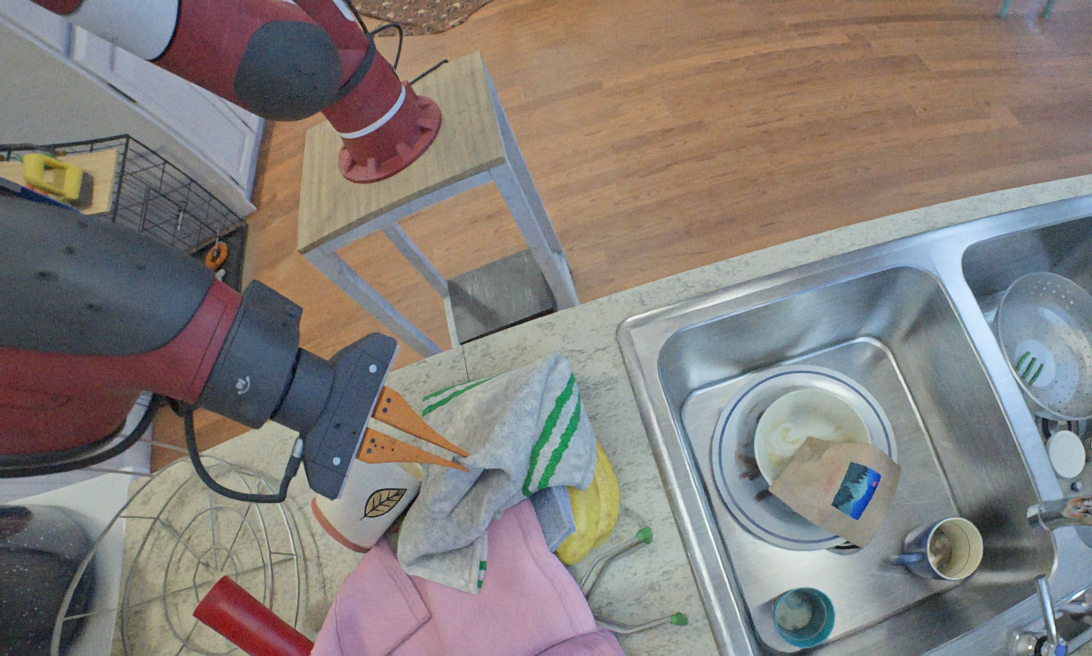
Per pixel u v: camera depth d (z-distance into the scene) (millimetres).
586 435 524
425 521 500
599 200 1768
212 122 1592
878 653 560
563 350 612
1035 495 546
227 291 272
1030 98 1932
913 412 772
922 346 710
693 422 778
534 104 1934
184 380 248
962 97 1915
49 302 197
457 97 829
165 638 510
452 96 831
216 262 1751
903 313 721
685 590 530
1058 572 513
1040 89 1957
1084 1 2219
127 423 1492
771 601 700
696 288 630
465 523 493
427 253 1734
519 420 472
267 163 1965
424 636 504
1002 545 632
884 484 694
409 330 1106
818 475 690
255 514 560
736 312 619
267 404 293
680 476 563
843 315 721
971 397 630
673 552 542
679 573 535
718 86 1927
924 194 1749
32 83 1238
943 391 690
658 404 587
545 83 1972
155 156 1453
